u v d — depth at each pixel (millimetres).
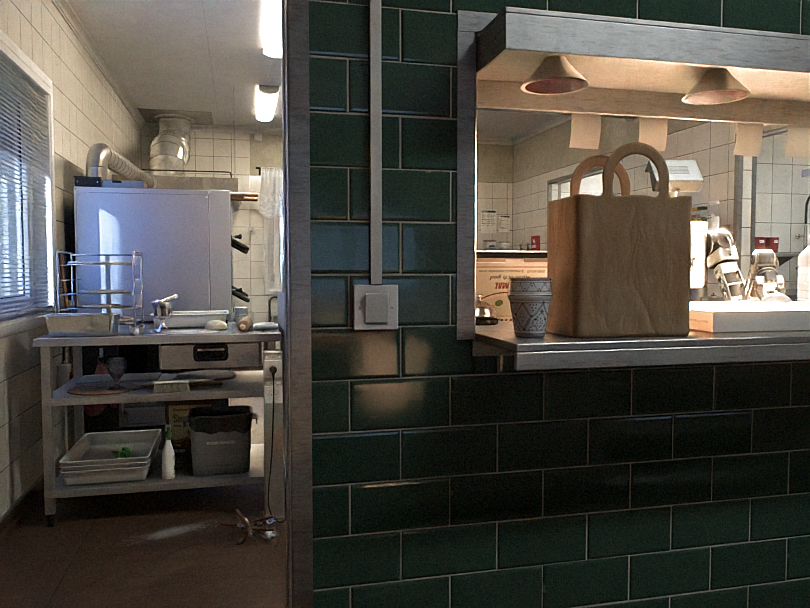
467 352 1351
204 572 2698
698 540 1498
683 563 1492
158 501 3522
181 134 7258
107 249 4262
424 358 1332
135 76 5834
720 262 2777
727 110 1776
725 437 1502
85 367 4269
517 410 1383
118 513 3350
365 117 1283
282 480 3290
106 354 4295
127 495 3616
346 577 1315
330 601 1310
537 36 1206
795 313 1376
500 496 1383
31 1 3623
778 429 1534
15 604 2442
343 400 1298
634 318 1263
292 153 1251
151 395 3244
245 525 3054
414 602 1350
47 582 2613
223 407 3607
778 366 1526
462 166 1329
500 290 1643
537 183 8015
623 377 1436
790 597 1563
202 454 3372
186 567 2743
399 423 1326
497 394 1371
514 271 1610
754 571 1537
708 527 1503
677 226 1269
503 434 1378
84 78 4860
